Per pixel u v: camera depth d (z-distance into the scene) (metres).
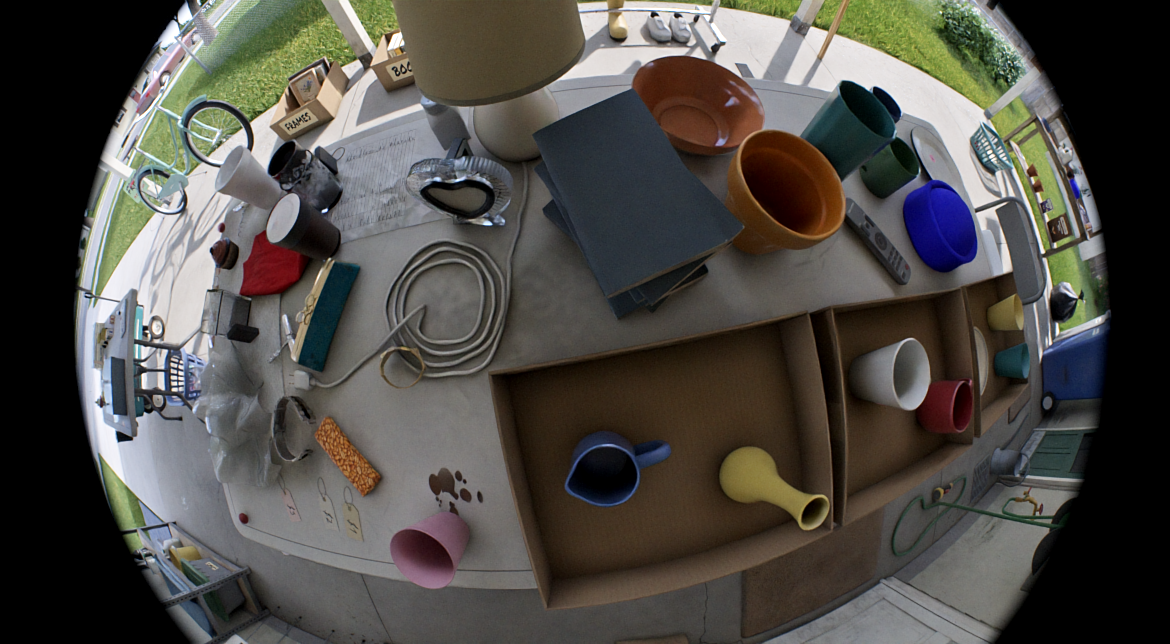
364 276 0.426
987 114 1.530
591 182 0.290
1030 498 0.501
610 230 0.286
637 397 0.395
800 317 0.355
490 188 0.340
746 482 0.310
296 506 0.365
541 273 0.425
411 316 0.403
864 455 0.378
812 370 0.343
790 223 0.402
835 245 0.435
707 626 0.963
